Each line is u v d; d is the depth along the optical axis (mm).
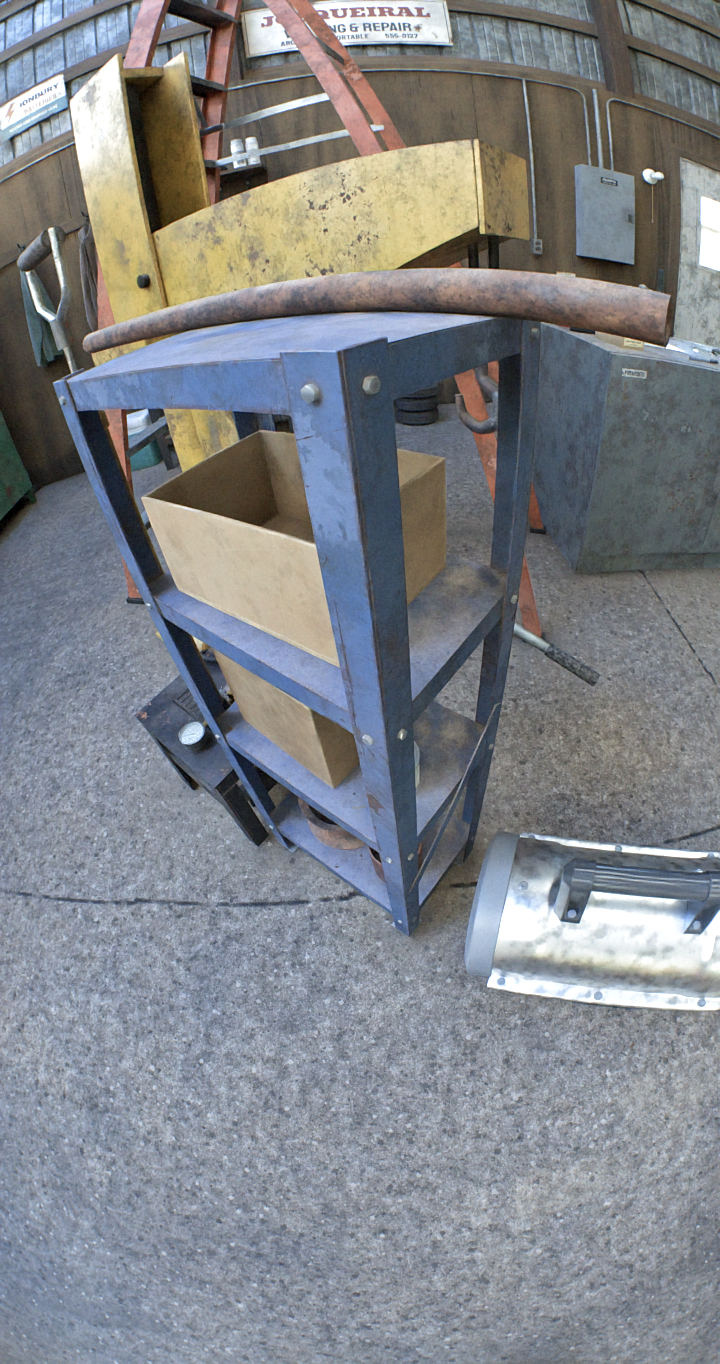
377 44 976
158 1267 388
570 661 837
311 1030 775
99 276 841
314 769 627
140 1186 529
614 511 1359
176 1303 322
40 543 2259
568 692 1243
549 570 1591
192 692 654
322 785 635
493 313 240
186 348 279
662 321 177
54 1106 627
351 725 392
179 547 441
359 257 483
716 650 1283
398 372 202
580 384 1201
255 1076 714
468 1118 633
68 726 1338
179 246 600
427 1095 673
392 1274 411
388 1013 789
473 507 1907
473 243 439
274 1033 773
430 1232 476
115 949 891
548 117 1284
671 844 929
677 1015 686
